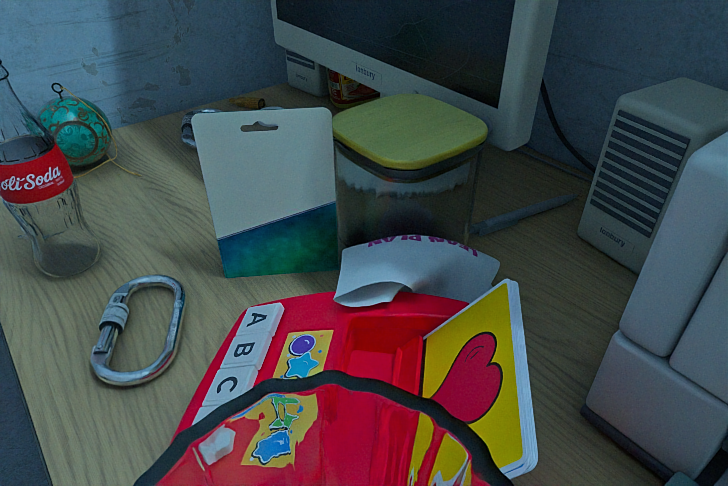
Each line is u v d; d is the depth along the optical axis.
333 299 0.332
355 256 0.381
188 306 0.412
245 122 0.356
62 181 0.399
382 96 0.601
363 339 0.348
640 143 0.391
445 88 0.452
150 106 0.711
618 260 0.444
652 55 0.483
